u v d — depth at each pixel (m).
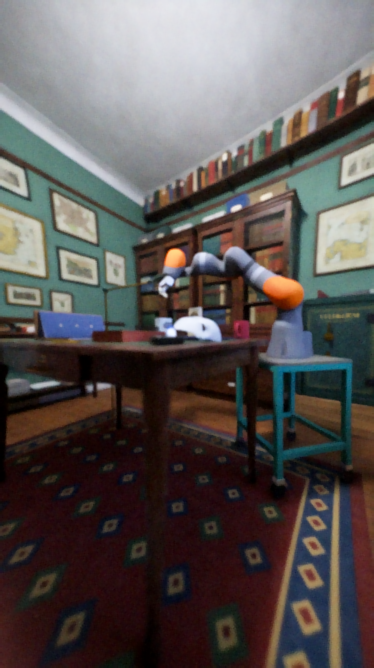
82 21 1.763
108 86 2.097
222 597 0.685
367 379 1.610
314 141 2.147
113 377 0.633
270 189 2.184
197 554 0.794
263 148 2.321
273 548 0.817
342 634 0.632
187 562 0.771
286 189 2.139
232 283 2.430
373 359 1.591
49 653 0.611
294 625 0.638
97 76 2.038
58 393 2.591
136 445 1.498
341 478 1.187
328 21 1.759
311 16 1.729
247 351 1.027
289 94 2.142
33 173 2.411
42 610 0.686
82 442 1.565
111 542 0.847
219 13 1.694
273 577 0.734
